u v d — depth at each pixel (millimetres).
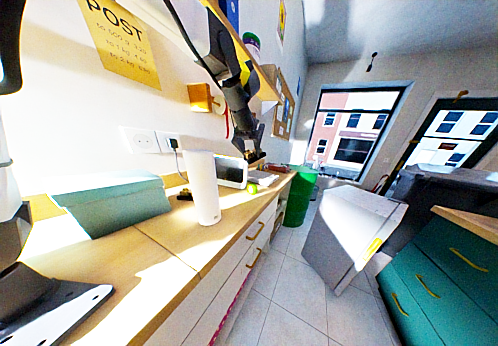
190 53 207
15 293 129
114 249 228
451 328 511
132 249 233
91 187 222
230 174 571
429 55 1592
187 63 459
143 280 188
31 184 257
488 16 1142
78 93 278
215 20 191
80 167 306
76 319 137
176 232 286
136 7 142
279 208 1234
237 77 274
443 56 1553
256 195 544
